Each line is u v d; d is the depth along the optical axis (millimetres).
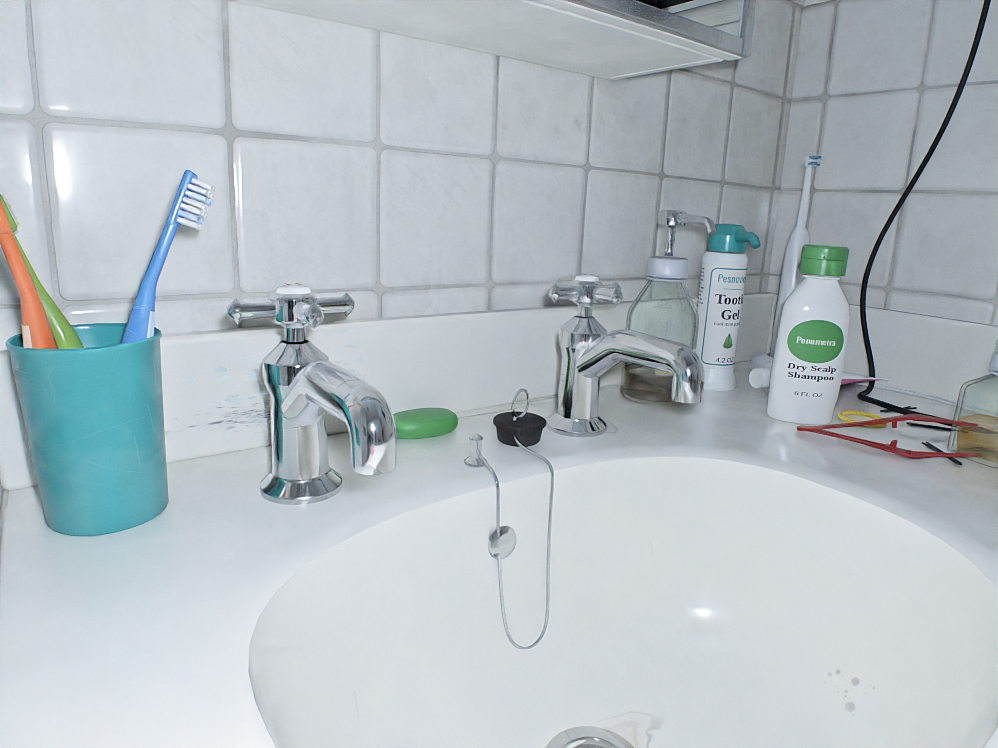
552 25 421
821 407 547
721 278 630
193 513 350
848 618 413
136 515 330
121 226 385
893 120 675
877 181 698
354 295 488
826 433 516
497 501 412
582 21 409
